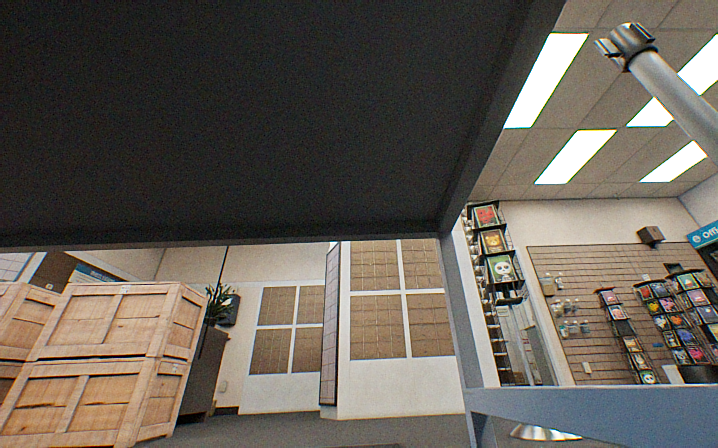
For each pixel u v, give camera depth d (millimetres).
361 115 580
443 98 554
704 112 546
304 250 5471
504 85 482
